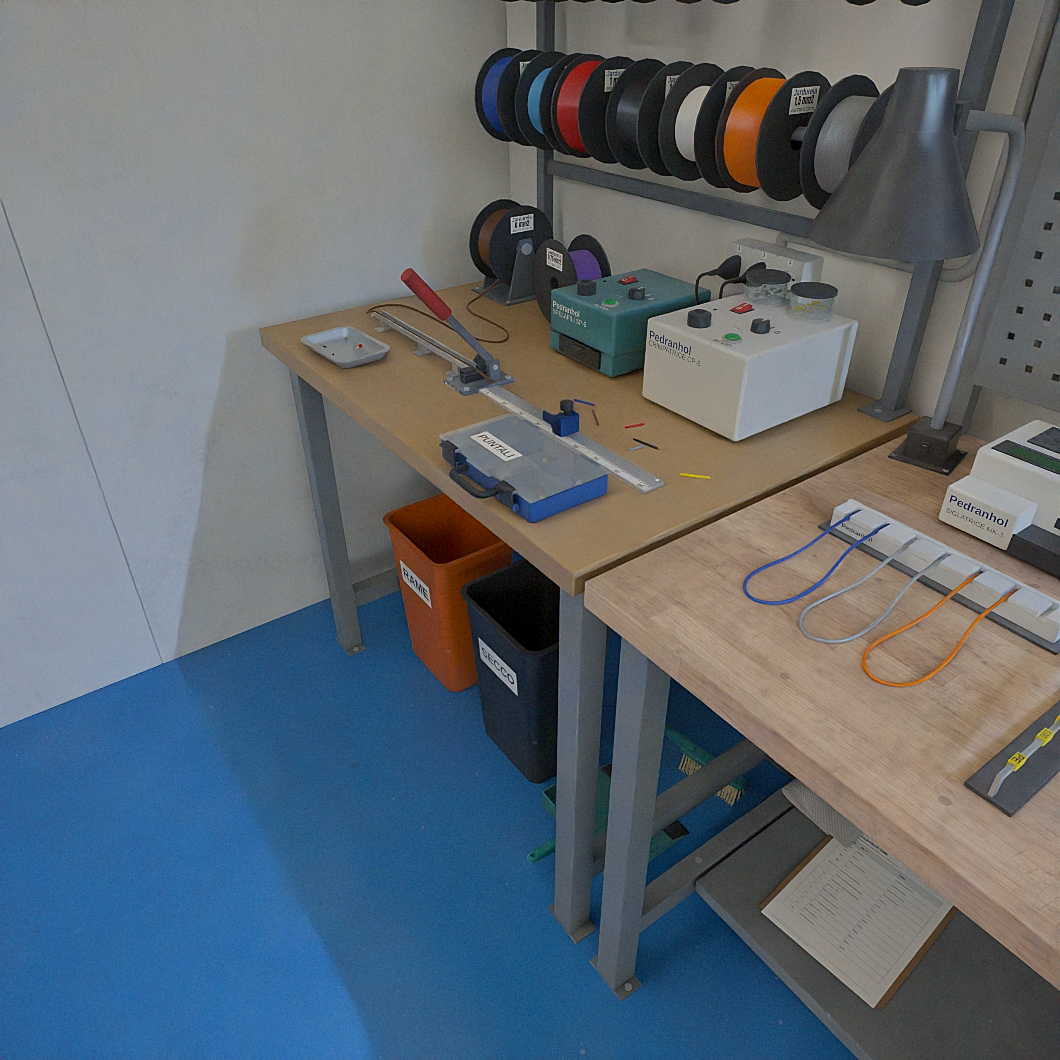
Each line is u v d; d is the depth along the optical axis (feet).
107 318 5.675
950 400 3.932
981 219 4.006
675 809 5.209
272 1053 4.549
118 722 6.620
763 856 4.892
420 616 6.727
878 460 4.091
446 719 6.621
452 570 6.078
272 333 5.672
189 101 5.375
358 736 6.477
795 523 3.616
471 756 6.299
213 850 5.627
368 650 7.319
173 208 5.606
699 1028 4.642
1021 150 3.262
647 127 4.543
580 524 3.623
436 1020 4.688
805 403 4.413
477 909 5.252
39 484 5.906
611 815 4.063
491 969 4.930
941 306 4.312
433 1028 4.652
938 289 4.295
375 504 7.761
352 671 7.095
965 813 2.344
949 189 2.321
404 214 6.611
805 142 3.718
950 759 2.508
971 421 4.387
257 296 6.215
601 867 4.960
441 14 6.070
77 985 4.868
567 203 6.501
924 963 4.350
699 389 4.277
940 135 2.293
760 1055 4.522
